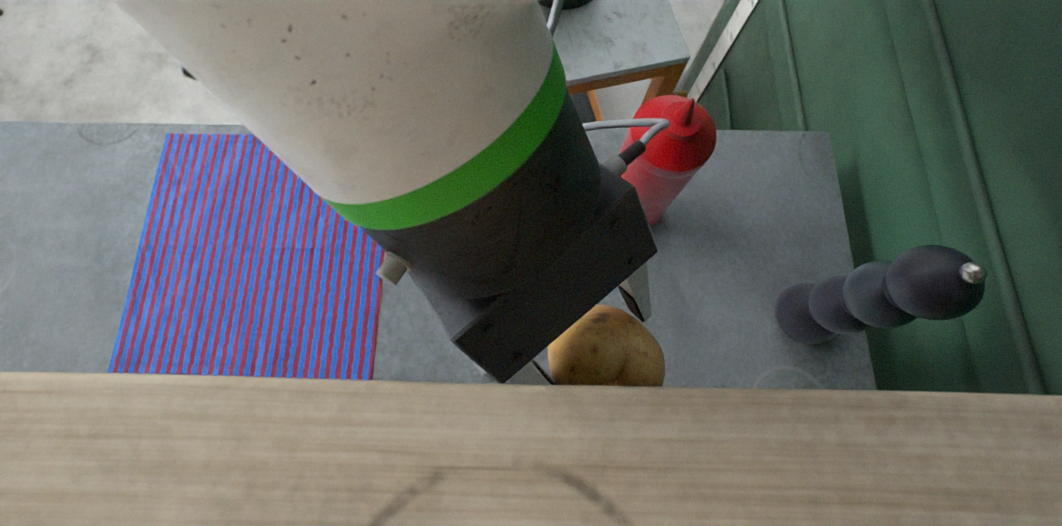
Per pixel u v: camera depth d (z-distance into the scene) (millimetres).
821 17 807
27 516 152
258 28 109
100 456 156
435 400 161
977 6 527
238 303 601
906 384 614
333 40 113
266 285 608
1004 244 492
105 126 677
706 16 1743
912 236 608
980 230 505
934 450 155
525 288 227
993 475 152
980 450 155
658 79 915
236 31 110
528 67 149
